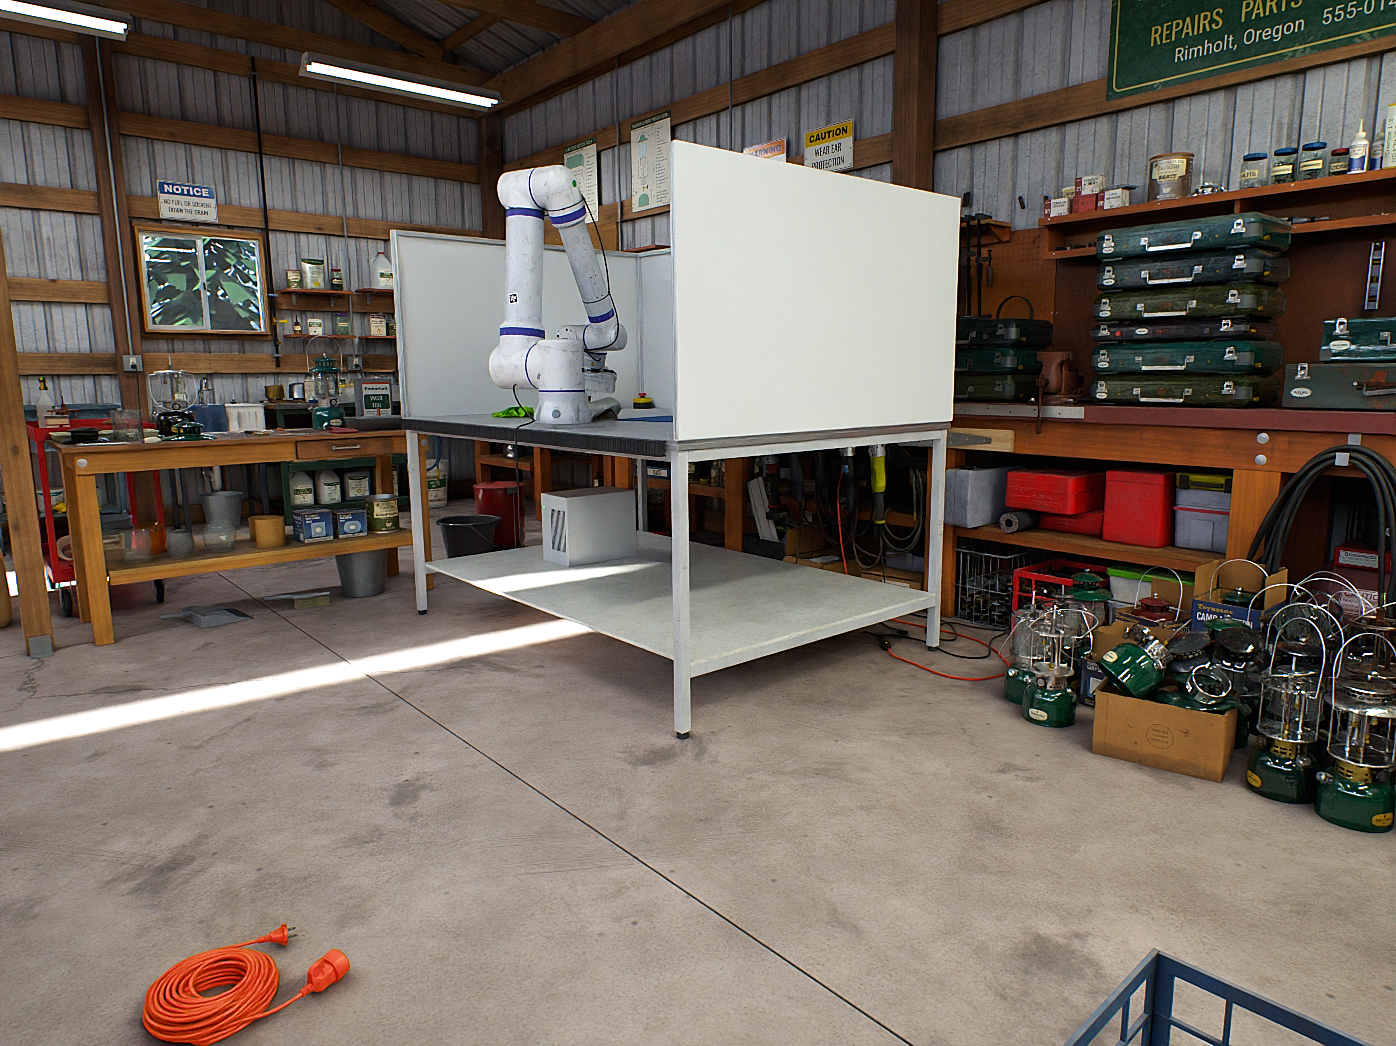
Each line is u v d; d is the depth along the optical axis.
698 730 2.697
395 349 7.368
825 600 3.302
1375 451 2.659
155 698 3.001
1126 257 3.214
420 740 2.640
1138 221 3.686
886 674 3.179
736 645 2.770
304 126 6.721
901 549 4.045
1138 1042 1.437
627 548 4.093
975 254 4.093
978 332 3.657
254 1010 1.505
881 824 2.131
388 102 7.072
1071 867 1.941
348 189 6.977
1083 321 3.920
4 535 5.813
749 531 5.743
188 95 6.219
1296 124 3.311
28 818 2.194
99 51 5.705
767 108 5.277
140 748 2.600
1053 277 4.001
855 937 1.708
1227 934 1.708
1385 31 3.039
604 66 6.361
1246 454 2.935
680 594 2.555
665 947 1.683
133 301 6.002
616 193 6.481
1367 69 3.124
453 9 6.750
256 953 1.597
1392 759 2.090
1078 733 2.652
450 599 4.281
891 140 4.597
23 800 2.287
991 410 3.588
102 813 2.216
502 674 3.212
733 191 2.488
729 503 4.903
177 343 6.351
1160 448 3.139
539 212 3.105
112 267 5.905
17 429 3.366
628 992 1.562
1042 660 2.883
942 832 2.092
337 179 6.916
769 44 5.221
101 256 6.005
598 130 6.499
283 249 6.726
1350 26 3.110
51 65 5.718
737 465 4.820
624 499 4.049
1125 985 1.173
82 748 2.603
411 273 3.847
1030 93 4.050
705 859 1.985
